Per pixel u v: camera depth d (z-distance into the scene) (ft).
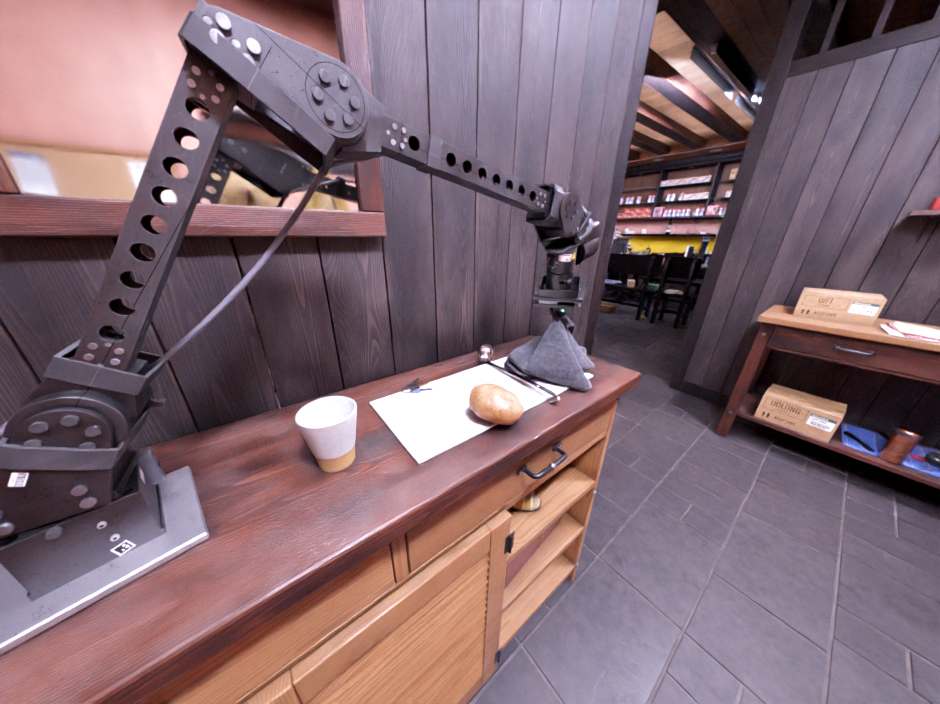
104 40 1.085
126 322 0.871
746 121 15.069
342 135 0.954
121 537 0.980
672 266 12.785
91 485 0.888
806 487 4.882
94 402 0.854
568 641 3.014
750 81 9.126
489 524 1.795
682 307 12.660
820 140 5.152
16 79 1.006
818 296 4.934
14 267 1.144
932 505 4.575
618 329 12.919
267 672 1.137
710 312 6.947
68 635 0.823
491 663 2.495
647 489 4.819
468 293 2.576
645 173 20.446
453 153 1.253
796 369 6.028
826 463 5.402
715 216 17.800
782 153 5.525
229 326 1.615
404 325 2.287
